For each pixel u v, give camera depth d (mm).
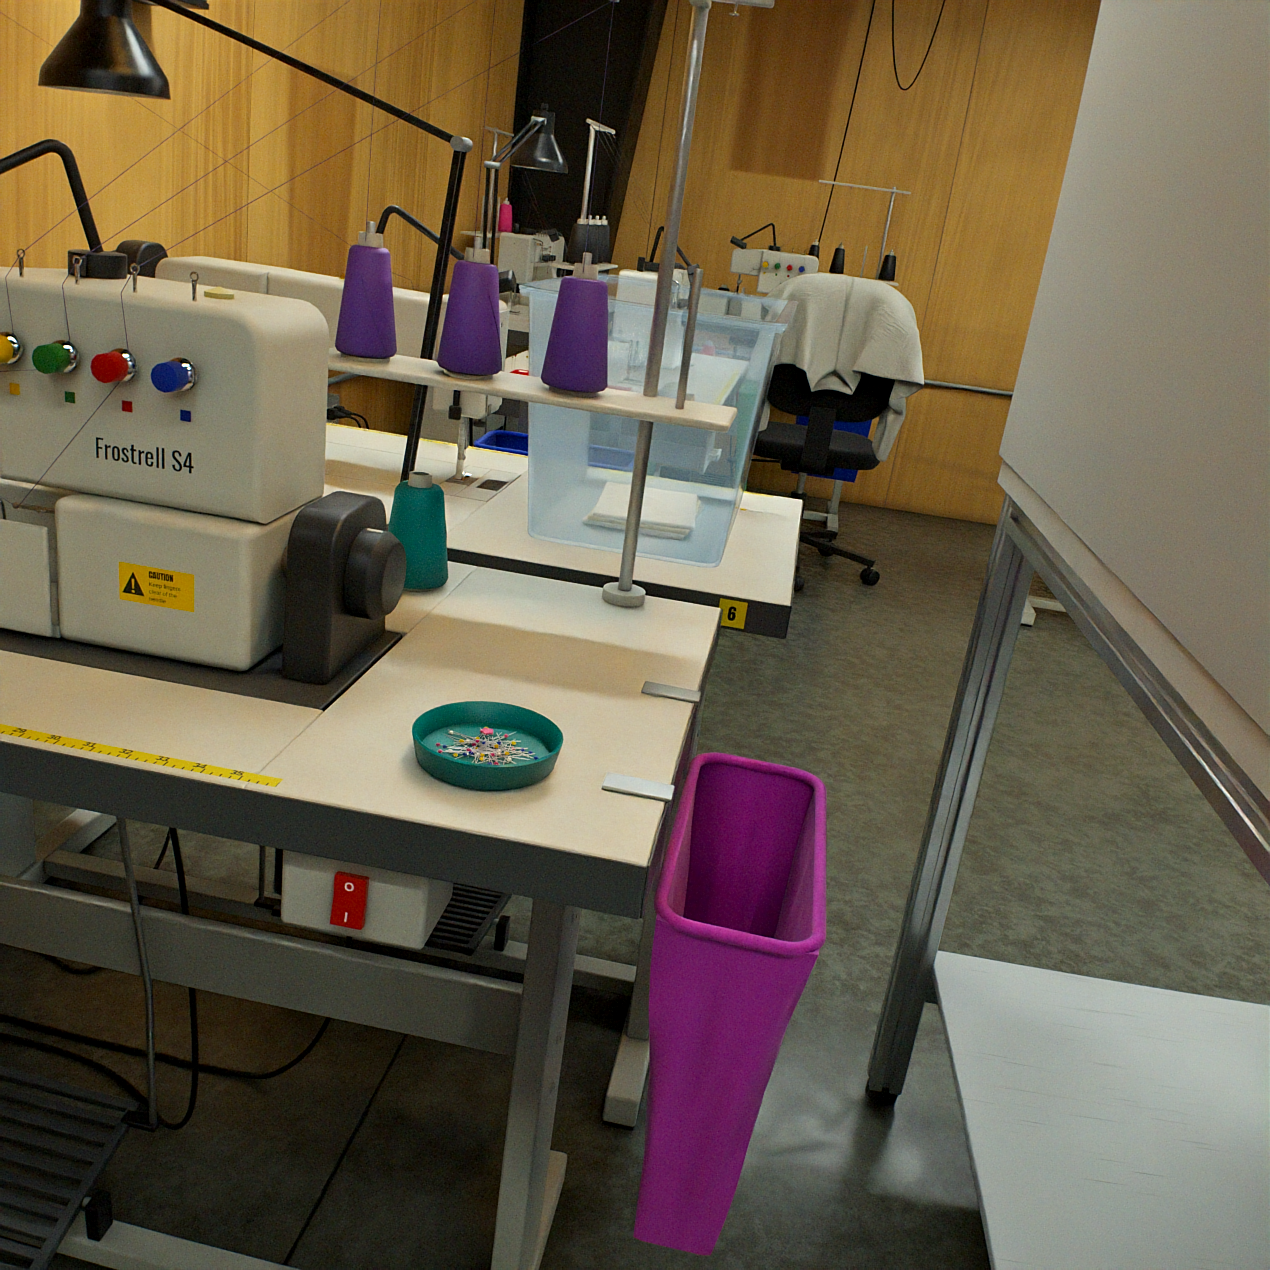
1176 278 891
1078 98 4691
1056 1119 1336
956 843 1522
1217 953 2153
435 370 1103
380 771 793
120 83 1165
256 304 881
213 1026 1641
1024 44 4658
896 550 4638
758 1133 1584
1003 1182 1234
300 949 1234
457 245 4200
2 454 903
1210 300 815
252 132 2615
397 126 3451
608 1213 1427
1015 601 1409
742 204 5017
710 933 786
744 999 807
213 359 852
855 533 4818
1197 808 2734
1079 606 1058
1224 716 707
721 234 5069
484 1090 1593
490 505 1489
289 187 2842
